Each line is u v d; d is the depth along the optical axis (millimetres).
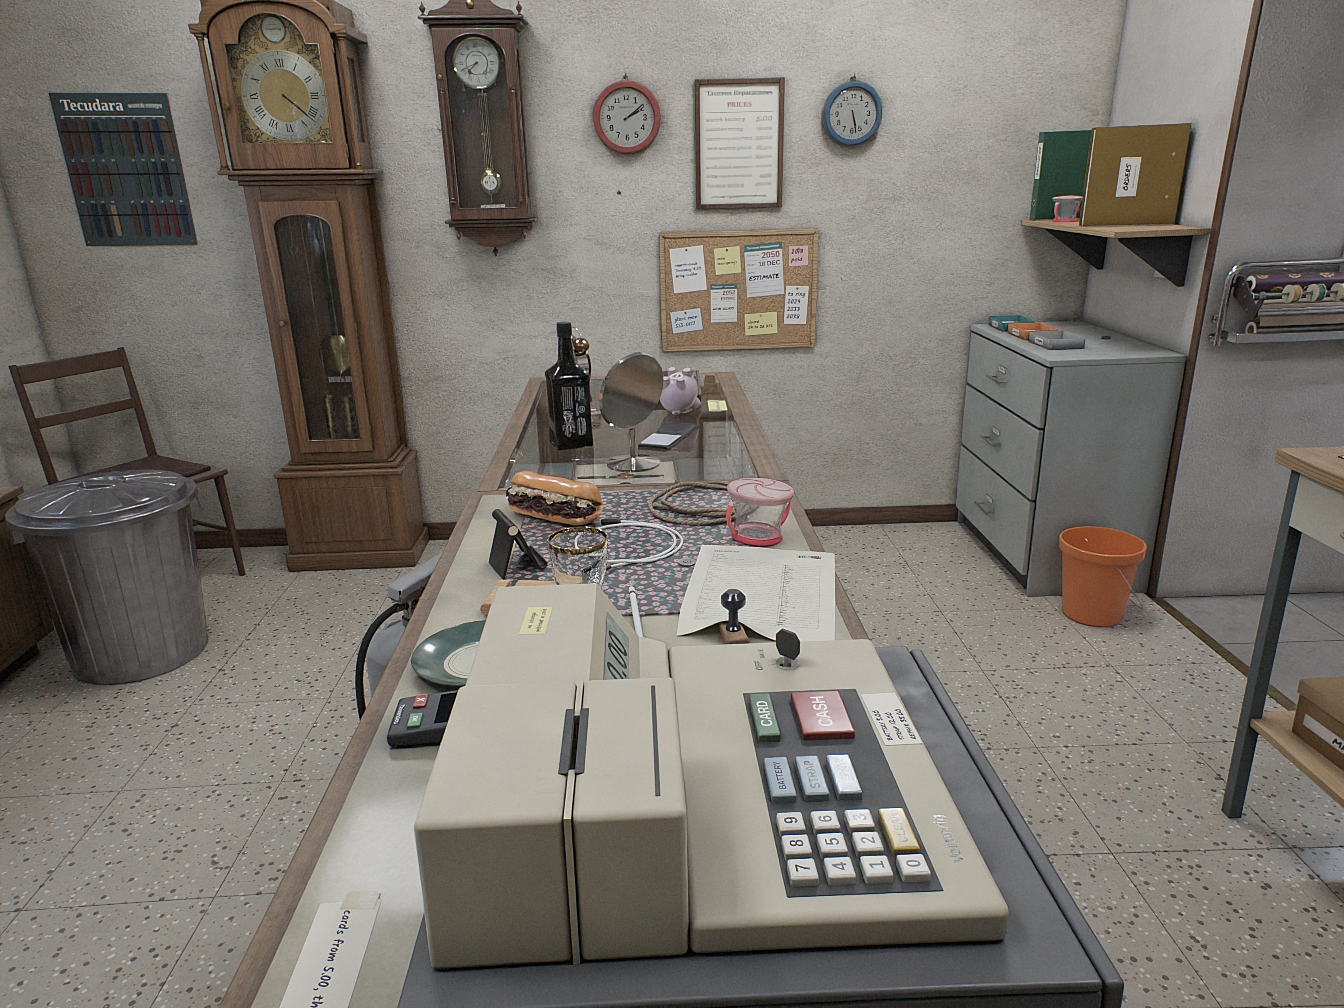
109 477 2962
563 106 3450
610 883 560
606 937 573
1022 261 3710
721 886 601
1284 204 2896
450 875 553
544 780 575
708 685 830
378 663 1823
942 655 2975
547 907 564
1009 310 3773
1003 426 3466
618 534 1540
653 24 3373
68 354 3677
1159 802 2292
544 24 3359
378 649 1840
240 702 2813
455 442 3859
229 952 1920
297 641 3162
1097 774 2396
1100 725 2599
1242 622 3150
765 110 3480
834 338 3780
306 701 2804
